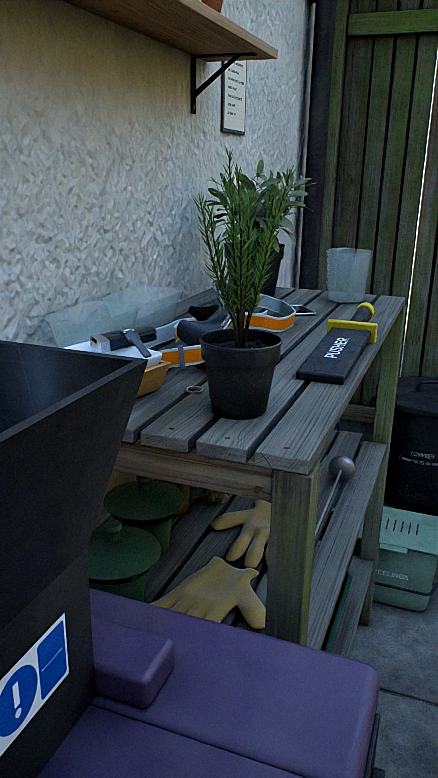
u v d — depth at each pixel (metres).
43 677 0.409
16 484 0.318
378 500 1.546
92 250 1.064
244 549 1.043
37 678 0.402
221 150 1.535
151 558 0.878
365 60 2.210
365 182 2.327
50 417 0.326
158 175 1.249
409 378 2.353
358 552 1.720
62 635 0.424
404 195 2.295
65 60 0.930
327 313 1.251
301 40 2.042
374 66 2.204
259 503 1.192
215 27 1.052
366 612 1.653
